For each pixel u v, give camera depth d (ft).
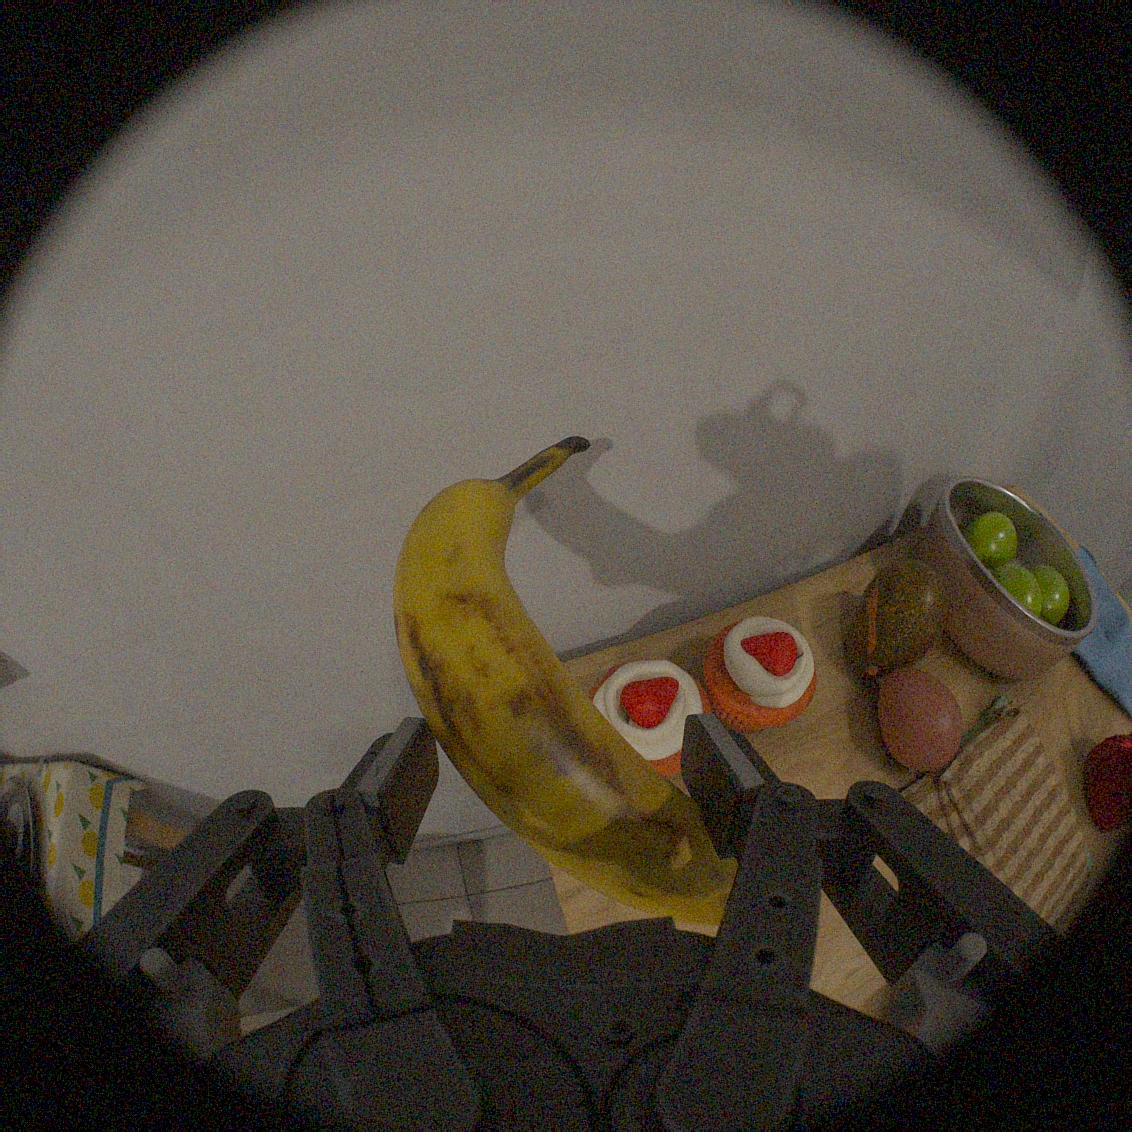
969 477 0.905
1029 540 0.819
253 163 0.221
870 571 1.058
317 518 0.590
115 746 0.834
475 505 0.407
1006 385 0.832
